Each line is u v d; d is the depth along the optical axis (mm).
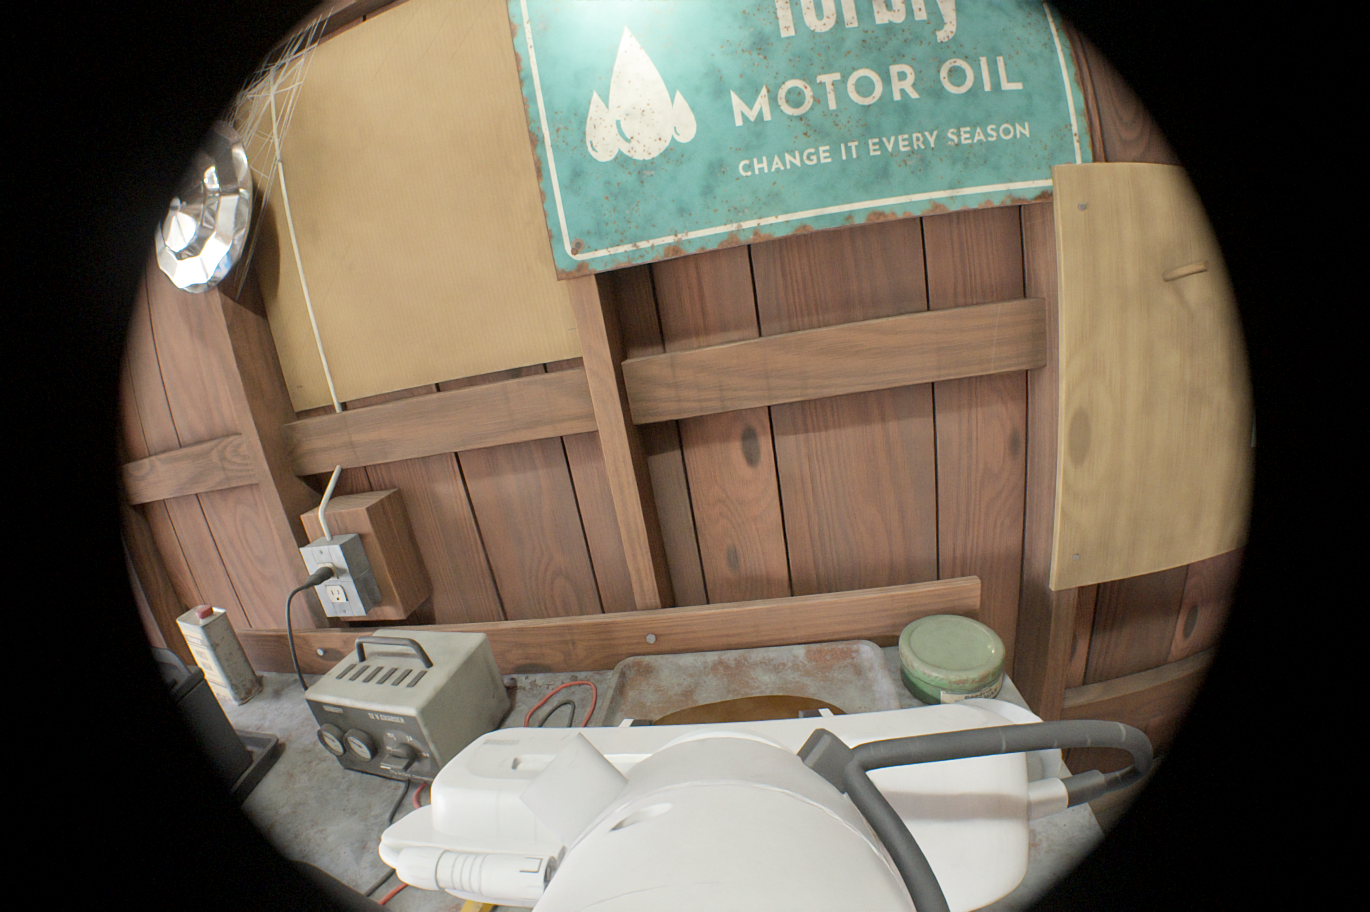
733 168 557
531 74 548
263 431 735
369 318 739
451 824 131
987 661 550
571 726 643
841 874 63
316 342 759
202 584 955
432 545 846
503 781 140
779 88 528
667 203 575
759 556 787
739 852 64
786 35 511
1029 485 707
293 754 630
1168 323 536
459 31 613
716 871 59
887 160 537
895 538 757
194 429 845
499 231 685
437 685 556
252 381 723
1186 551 609
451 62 626
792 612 683
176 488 834
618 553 814
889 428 712
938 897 80
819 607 677
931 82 508
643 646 724
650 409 694
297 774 591
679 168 563
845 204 555
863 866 70
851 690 618
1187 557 611
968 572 761
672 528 792
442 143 658
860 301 670
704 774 93
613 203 581
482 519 824
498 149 654
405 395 775
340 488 839
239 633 826
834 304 674
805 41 511
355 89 645
